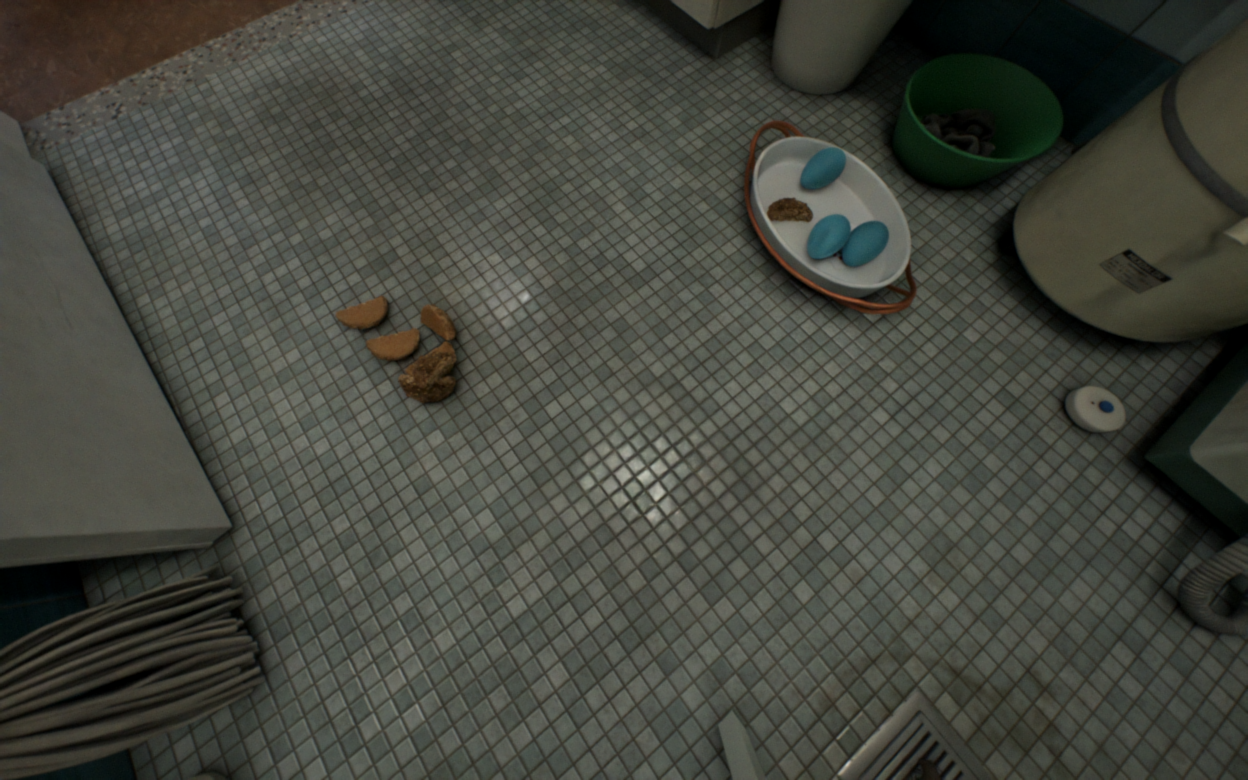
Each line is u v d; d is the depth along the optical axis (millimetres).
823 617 519
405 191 762
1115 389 608
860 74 808
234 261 719
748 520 559
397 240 726
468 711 496
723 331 653
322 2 952
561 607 530
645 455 592
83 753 367
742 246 705
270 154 800
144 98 860
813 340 644
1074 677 493
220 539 568
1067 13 674
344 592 542
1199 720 477
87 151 814
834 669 501
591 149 785
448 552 555
